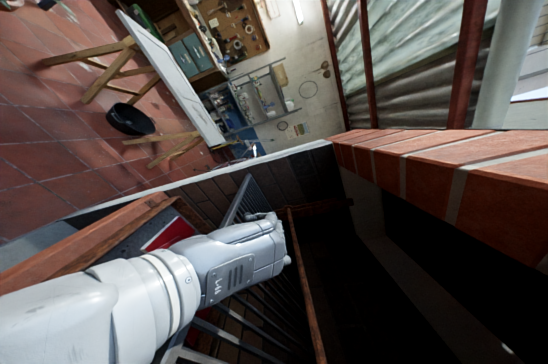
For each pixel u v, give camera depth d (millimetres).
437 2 907
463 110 921
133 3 1902
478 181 139
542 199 107
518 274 247
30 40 940
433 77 1061
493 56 681
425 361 316
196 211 637
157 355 101
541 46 2234
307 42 2297
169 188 583
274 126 2990
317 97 2682
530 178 112
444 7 893
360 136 397
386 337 363
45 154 796
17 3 684
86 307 54
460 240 323
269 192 563
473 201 150
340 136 485
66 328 50
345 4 1661
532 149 142
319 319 434
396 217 525
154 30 1945
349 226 639
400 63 1275
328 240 685
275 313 264
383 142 296
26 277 256
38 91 875
